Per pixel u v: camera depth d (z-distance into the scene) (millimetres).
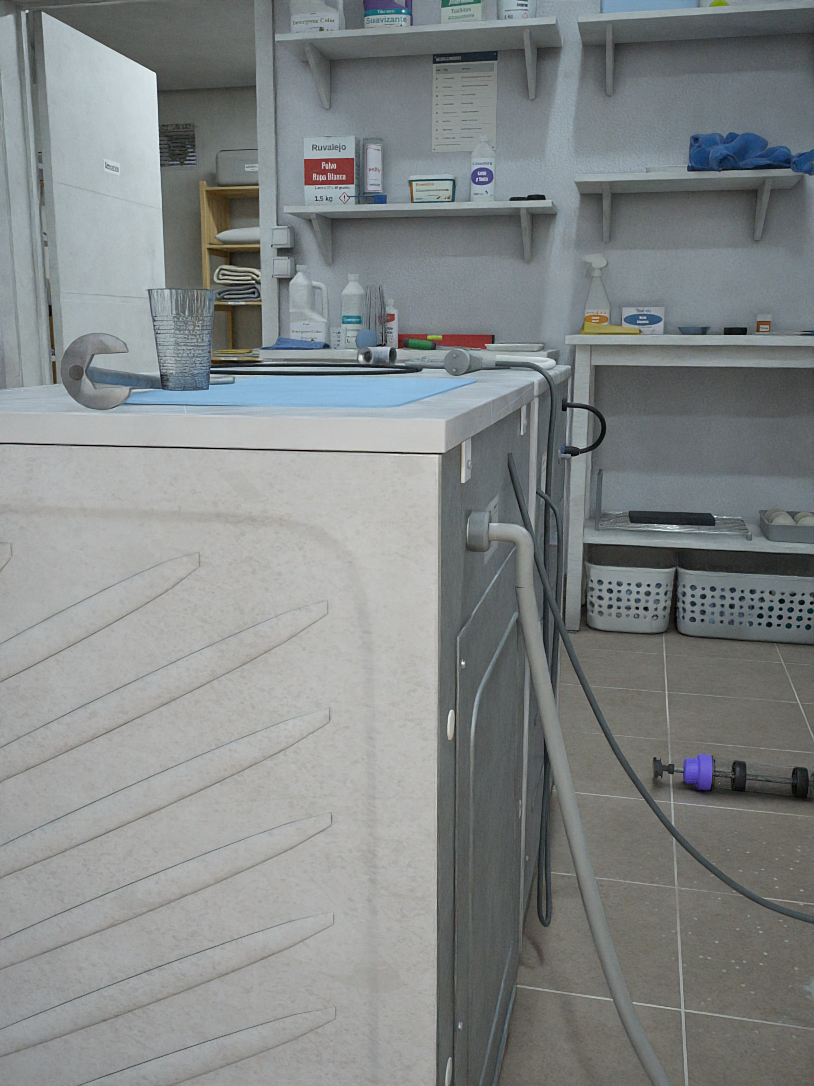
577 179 2999
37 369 3930
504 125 3274
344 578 774
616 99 3184
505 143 3284
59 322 3989
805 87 3059
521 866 1460
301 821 824
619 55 3157
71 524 818
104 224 4272
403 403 859
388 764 791
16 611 846
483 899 1038
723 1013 1392
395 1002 833
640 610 3114
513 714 1230
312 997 856
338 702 796
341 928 836
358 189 3349
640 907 1647
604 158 3226
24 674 856
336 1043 860
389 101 3340
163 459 783
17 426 805
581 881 907
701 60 3108
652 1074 931
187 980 877
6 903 910
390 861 808
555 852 1819
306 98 3398
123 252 4443
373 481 748
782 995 1430
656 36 3073
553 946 1541
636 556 3382
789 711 2501
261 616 796
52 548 826
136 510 797
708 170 2911
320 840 824
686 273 3240
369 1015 847
